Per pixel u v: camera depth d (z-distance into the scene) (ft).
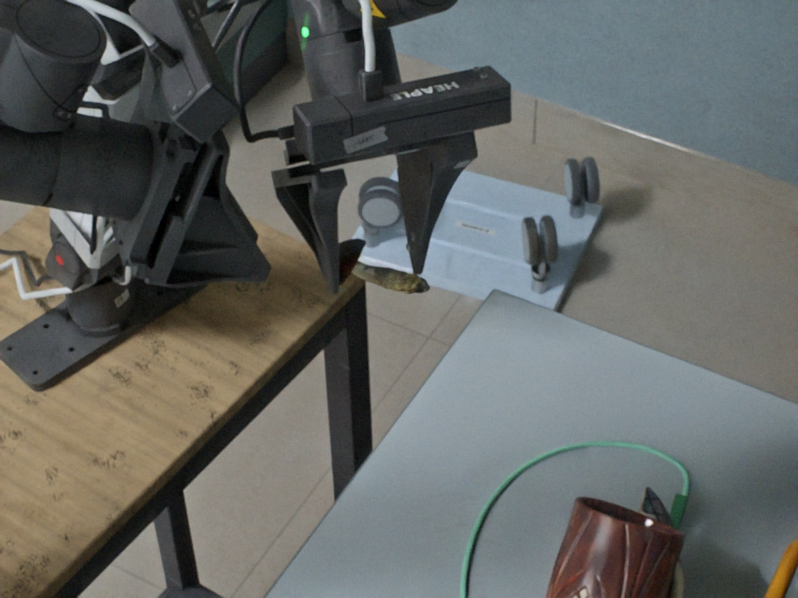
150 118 3.186
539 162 9.771
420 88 3.217
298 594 4.277
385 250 9.165
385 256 9.131
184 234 3.260
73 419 4.786
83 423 4.775
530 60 9.516
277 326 5.030
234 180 9.718
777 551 4.331
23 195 3.141
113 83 4.053
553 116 9.662
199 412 4.796
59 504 4.568
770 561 4.309
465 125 3.229
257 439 8.340
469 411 4.701
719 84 8.937
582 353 4.846
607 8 9.005
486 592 4.268
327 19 3.372
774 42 8.581
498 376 4.791
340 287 5.140
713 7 8.644
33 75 2.940
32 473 4.647
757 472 4.520
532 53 9.476
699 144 9.267
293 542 7.889
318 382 8.600
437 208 3.537
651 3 8.834
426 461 4.578
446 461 4.576
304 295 5.119
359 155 3.481
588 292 9.012
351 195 9.602
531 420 4.672
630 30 9.019
